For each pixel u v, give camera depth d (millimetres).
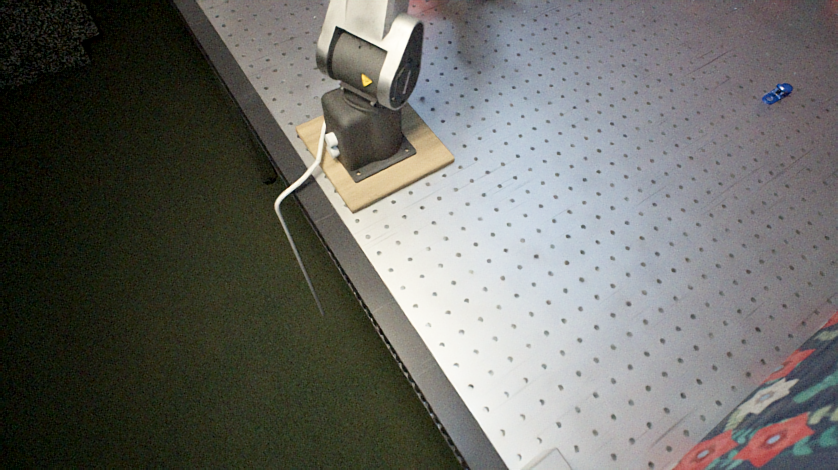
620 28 734
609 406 450
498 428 434
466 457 423
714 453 390
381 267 508
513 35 710
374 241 523
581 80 671
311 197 550
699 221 562
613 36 723
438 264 515
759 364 479
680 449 434
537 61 685
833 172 613
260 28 685
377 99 466
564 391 454
